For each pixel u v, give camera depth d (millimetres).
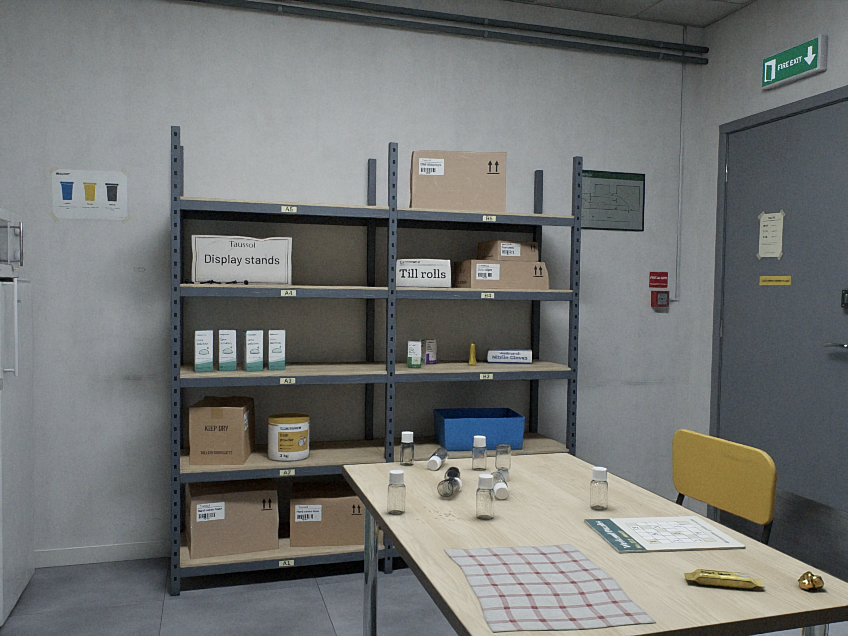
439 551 1377
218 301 3316
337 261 3466
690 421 4084
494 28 3641
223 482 3164
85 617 2683
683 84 3959
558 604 1150
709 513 3912
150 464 3263
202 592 2920
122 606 2780
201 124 3260
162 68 3202
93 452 3192
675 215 3995
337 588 2975
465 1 3591
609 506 1683
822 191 3218
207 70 3257
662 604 1158
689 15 3813
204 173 3273
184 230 3260
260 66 3322
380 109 3492
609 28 3826
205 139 3268
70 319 3141
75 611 2731
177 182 2815
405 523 1539
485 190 3235
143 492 3260
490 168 3234
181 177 3200
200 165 3267
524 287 3331
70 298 3137
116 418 3213
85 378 3169
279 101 3354
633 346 3955
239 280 2990
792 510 3377
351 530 3137
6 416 2550
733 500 2017
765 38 3546
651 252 3961
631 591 1206
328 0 3343
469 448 3303
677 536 1468
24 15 3038
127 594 2887
